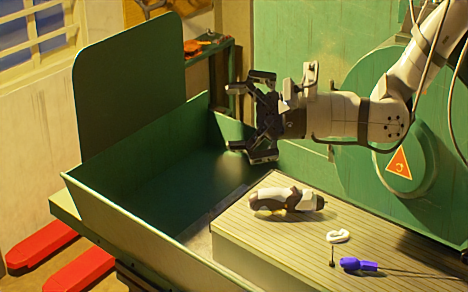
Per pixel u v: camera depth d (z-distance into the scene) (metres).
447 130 1.411
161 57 2.127
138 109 2.089
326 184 2.086
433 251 1.627
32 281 3.413
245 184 2.168
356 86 1.543
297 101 1.128
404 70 1.145
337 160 1.647
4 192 3.448
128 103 2.047
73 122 3.733
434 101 1.413
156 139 2.190
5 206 3.472
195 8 4.358
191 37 4.422
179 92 2.237
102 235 1.933
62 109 3.649
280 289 1.645
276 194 1.758
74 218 2.033
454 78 1.191
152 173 2.210
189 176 2.224
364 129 1.163
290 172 2.181
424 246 1.645
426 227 1.519
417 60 1.130
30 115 3.482
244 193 1.877
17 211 3.543
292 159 2.158
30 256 3.438
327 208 1.804
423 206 1.508
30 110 3.475
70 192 1.918
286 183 1.921
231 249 1.737
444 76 1.380
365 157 1.584
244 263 1.715
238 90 1.217
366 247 1.650
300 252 1.643
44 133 3.582
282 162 2.194
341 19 1.974
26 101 3.442
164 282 1.777
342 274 1.565
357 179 1.620
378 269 1.576
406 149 1.464
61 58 3.625
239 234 1.716
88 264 3.364
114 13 3.815
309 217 1.770
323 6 2.006
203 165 2.284
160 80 2.146
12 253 3.466
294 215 1.781
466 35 1.518
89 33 3.694
